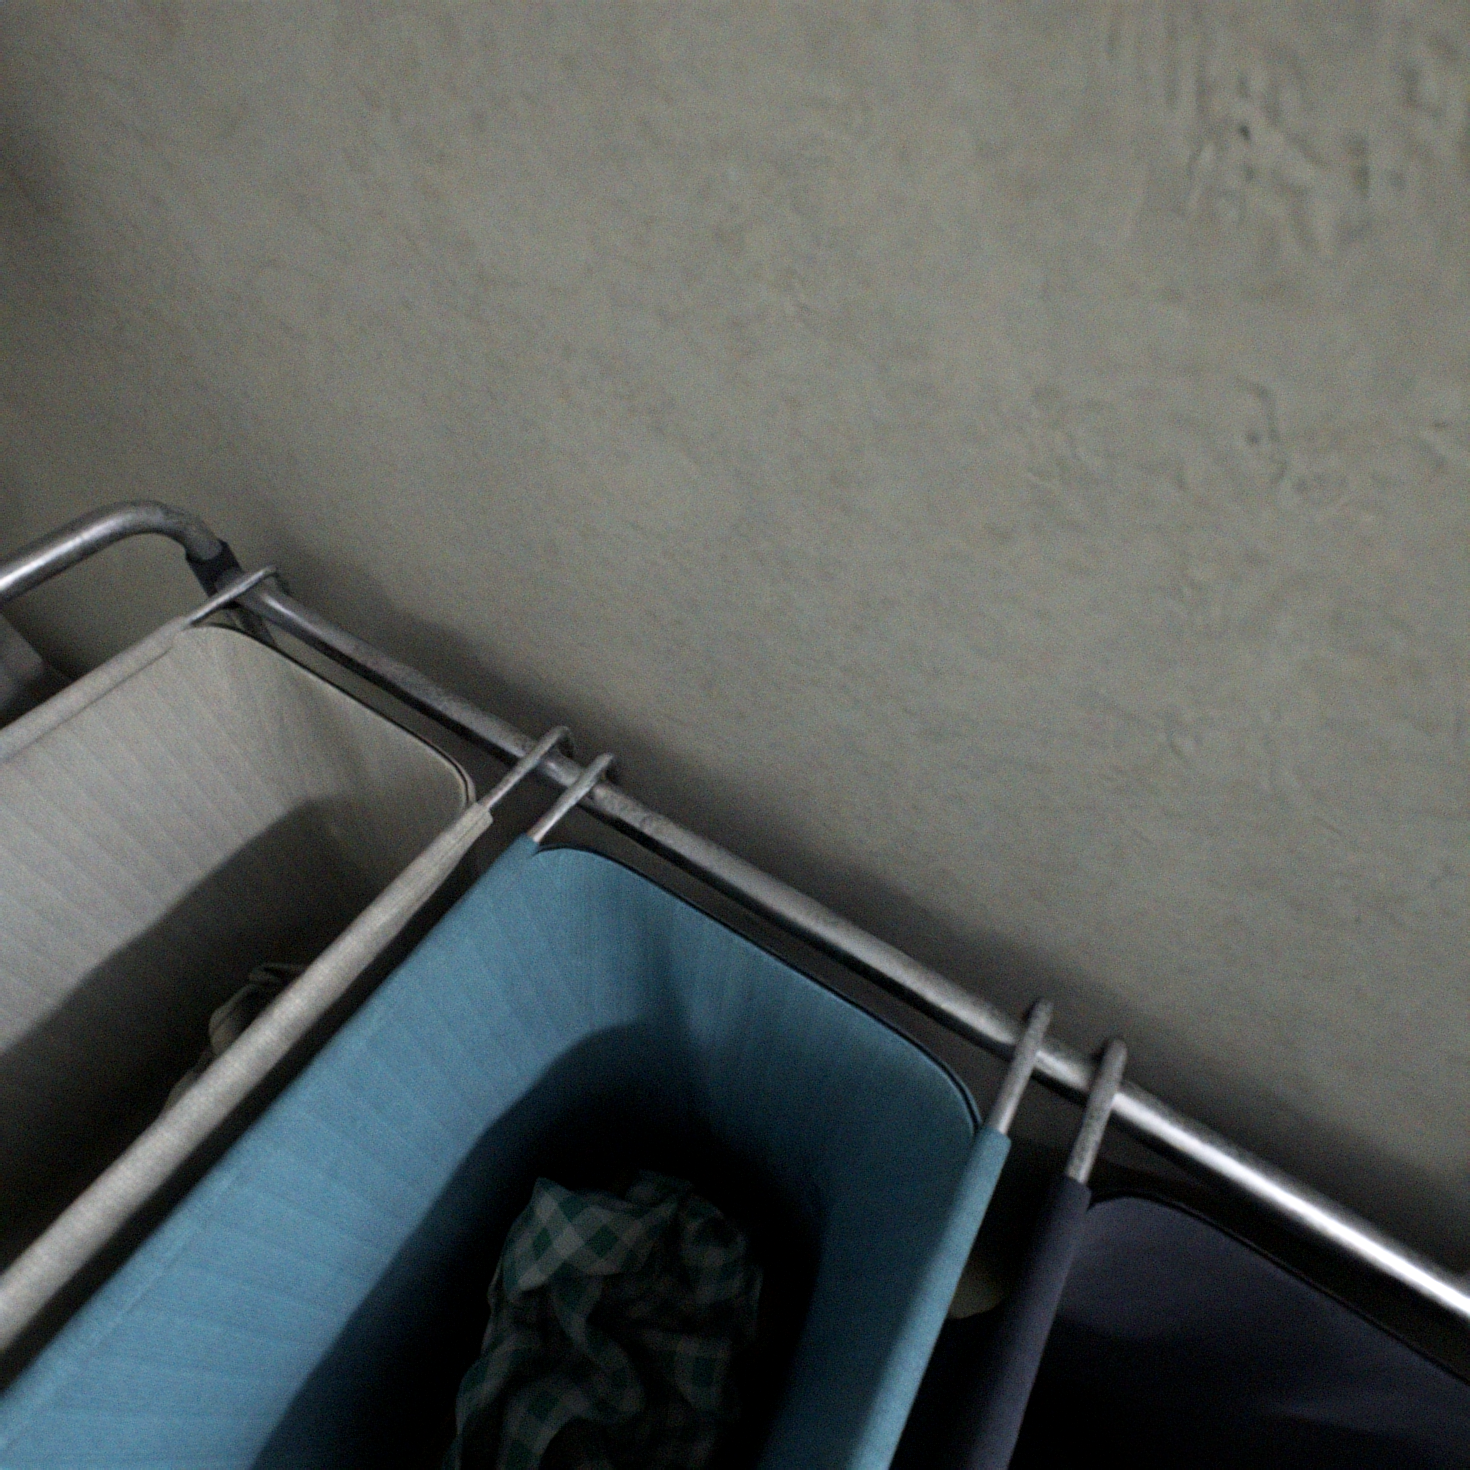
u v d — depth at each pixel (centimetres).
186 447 49.7
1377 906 24.2
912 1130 32.9
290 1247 33.6
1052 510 21.7
